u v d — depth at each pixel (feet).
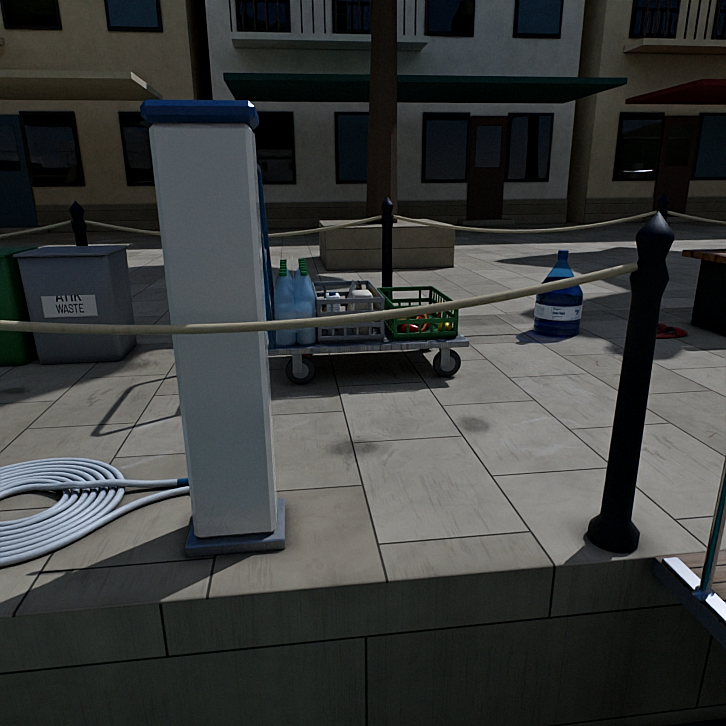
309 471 5.904
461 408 7.535
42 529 4.841
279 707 4.482
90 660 4.138
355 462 6.087
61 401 7.934
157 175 3.761
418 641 4.459
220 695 4.376
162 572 4.371
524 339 10.878
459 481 5.673
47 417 7.380
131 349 10.411
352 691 4.525
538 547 4.626
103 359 9.699
